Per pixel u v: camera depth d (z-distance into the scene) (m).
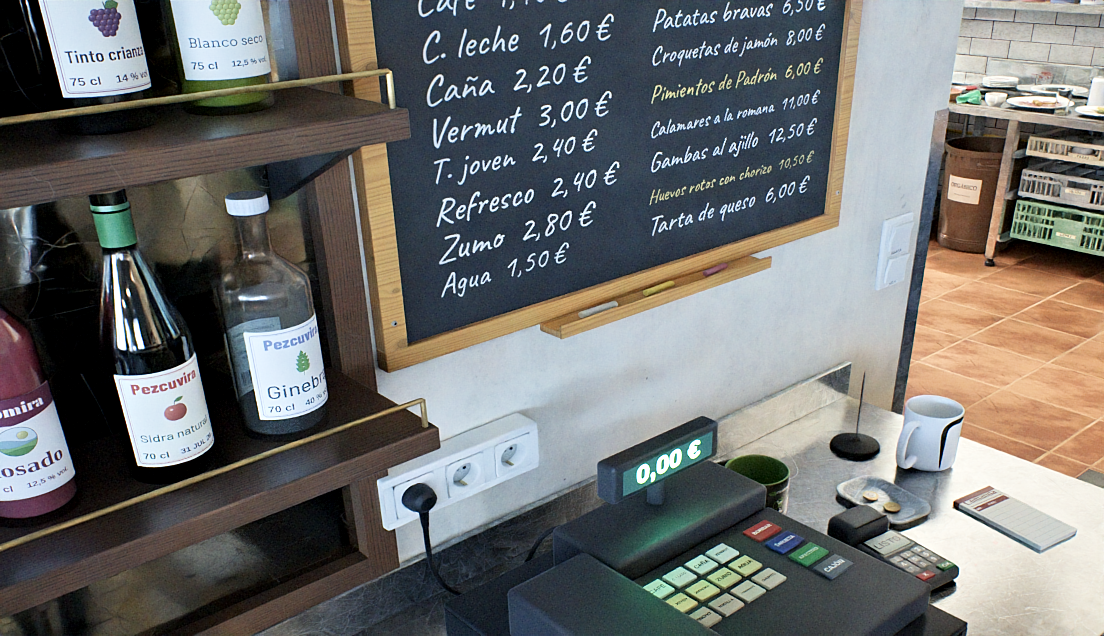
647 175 1.357
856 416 1.826
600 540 1.207
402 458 0.987
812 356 1.807
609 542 1.203
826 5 1.470
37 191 0.694
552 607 1.094
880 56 1.624
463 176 1.165
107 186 0.722
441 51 1.090
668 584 1.176
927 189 1.855
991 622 1.301
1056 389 3.703
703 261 1.479
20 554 0.819
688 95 1.353
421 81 1.087
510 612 1.133
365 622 1.314
